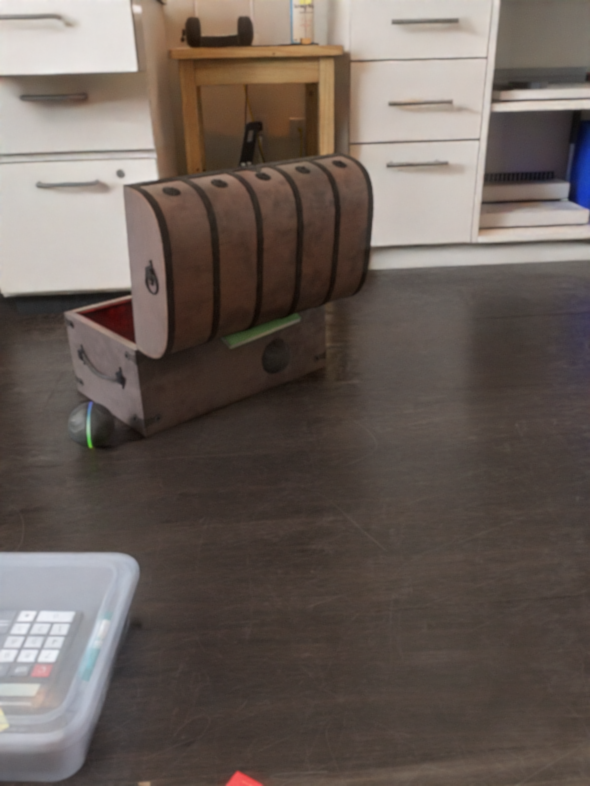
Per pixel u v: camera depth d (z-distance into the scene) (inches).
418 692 28.43
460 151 75.37
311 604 33.05
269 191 42.67
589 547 36.32
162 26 77.66
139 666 29.94
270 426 48.70
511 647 30.44
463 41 70.65
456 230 79.16
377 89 71.94
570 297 71.85
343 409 50.74
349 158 48.06
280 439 47.05
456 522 38.46
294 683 28.97
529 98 75.73
